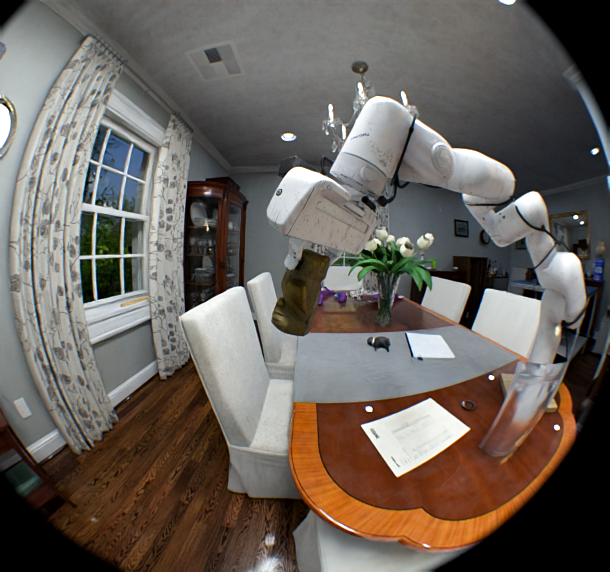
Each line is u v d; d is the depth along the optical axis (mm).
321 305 1417
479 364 413
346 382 511
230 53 901
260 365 827
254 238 3097
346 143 228
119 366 1011
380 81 1039
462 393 320
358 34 664
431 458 170
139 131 1148
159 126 1302
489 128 987
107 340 954
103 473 314
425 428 259
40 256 477
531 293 1522
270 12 578
